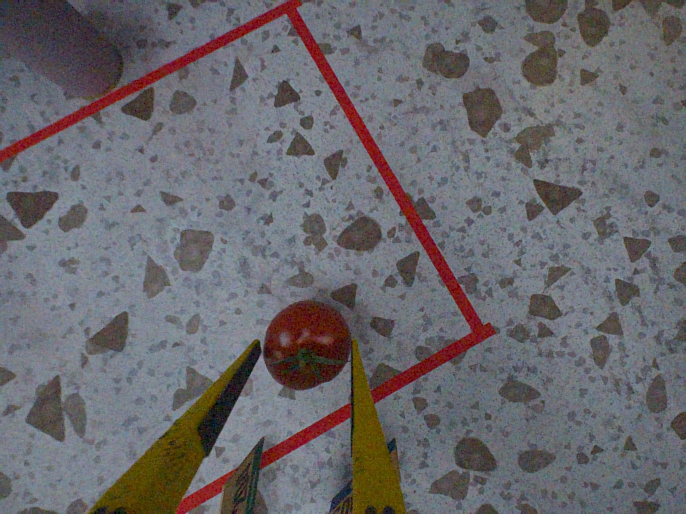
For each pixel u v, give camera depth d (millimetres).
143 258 232
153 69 247
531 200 233
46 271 232
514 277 227
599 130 238
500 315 225
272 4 252
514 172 235
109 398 222
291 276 229
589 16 248
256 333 225
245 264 231
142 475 85
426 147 238
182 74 247
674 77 242
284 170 238
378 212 233
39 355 226
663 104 240
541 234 230
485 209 233
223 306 228
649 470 213
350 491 200
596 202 232
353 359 151
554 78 243
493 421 217
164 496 86
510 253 229
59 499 215
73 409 221
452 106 241
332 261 230
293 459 216
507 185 234
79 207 236
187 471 98
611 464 214
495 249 230
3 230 235
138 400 222
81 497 215
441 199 234
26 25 182
